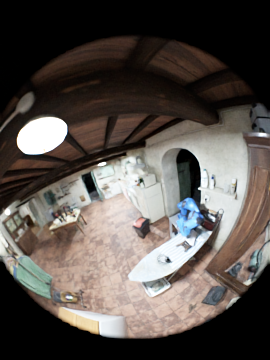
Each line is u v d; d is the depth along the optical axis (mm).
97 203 5214
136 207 3453
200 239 762
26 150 140
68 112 189
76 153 1433
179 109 373
